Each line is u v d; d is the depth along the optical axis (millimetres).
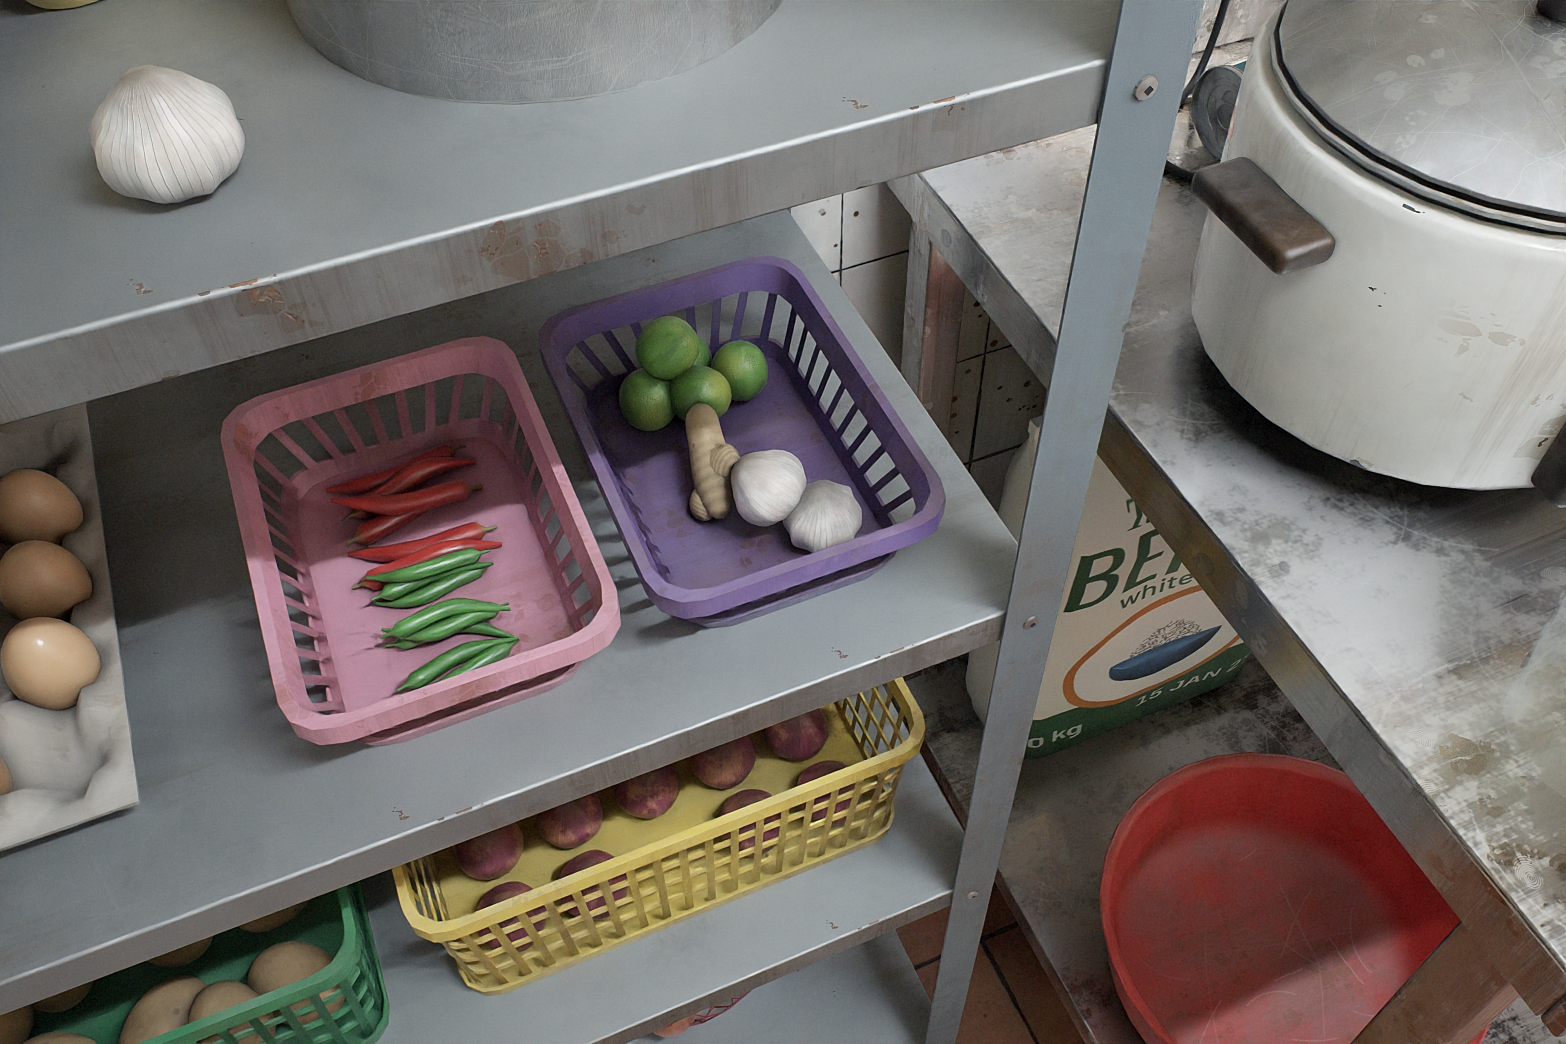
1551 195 612
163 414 854
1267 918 1318
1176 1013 1260
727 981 984
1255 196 684
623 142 458
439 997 978
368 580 749
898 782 993
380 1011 961
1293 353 731
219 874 654
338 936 1005
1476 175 621
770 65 487
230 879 653
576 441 835
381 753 696
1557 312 638
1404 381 694
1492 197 617
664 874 1034
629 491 790
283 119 468
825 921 1012
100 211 436
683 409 811
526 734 702
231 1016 821
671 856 1043
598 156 453
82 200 440
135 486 815
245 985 923
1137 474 817
